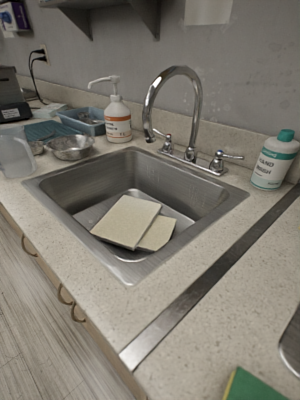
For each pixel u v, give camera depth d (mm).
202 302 339
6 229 1677
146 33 754
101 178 786
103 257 405
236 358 279
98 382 926
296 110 555
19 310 1172
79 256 410
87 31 935
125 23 795
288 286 362
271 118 604
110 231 660
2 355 1003
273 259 407
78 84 1200
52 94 1436
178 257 409
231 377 253
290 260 406
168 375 264
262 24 522
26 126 1019
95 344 1042
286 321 316
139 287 359
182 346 289
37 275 1348
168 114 828
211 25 600
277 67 541
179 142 856
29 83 1617
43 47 1267
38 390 903
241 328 308
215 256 412
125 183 884
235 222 491
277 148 520
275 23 504
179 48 695
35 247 430
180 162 736
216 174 658
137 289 356
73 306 628
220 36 597
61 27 1068
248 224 486
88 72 1086
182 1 623
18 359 991
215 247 430
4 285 1291
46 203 539
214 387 255
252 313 325
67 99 1326
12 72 983
